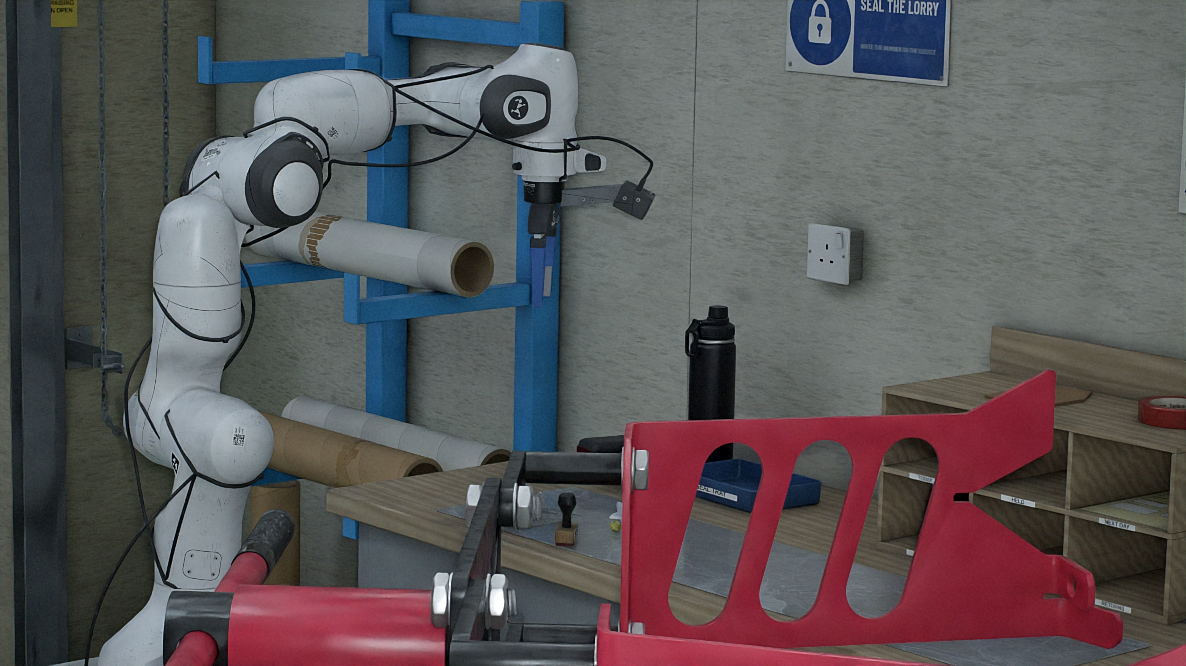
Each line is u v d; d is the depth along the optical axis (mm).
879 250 4398
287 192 3582
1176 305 3979
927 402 4133
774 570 3965
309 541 5636
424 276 4807
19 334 5496
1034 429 2842
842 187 4445
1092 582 2798
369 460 4852
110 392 5676
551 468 2704
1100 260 4073
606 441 4517
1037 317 4171
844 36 4407
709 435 2768
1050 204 4133
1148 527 3745
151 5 5616
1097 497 3872
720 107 4636
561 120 3926
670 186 4744
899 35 4320
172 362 3631
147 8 5611
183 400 3638
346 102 3687
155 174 5675
